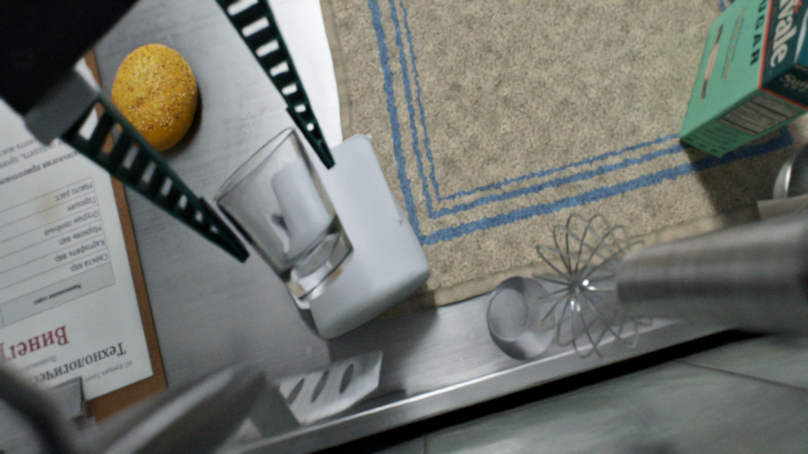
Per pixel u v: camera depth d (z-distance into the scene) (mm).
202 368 550
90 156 258
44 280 557
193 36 577
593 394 466
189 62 575
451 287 546
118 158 268
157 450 126
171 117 542
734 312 158
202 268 558
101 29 225
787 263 130
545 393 524
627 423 364
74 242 559
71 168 565
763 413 311
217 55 575
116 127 572
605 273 548
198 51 576
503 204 551
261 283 555
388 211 478
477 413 525
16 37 213
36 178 565
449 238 550
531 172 553
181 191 284
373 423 483
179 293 557
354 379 328
